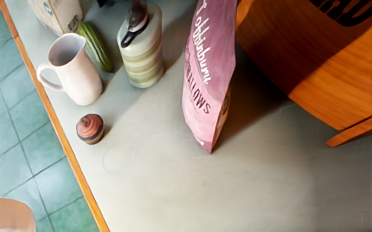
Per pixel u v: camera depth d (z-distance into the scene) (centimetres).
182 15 55.9
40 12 67.4
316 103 41.5
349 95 39.3
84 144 61.5
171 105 53.6
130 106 57.7
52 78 69.2
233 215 45.4
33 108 187.9
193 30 36.7
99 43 60.0
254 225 43.9
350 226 40.4
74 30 67.8
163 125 53.7
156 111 54.8
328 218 41.0
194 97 38.4
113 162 57.4
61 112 66.1
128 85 58.8
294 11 41.8
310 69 41.1
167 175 51.7
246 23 46.5
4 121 199.0
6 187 187.5
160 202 51.5
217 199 47.0
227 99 39.0
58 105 66.8
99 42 60.1
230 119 48.2
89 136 56.6
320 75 40.6
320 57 40.3
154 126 54.5
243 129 47.0
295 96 42.9
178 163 51.1
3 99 203.5
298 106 44.8
